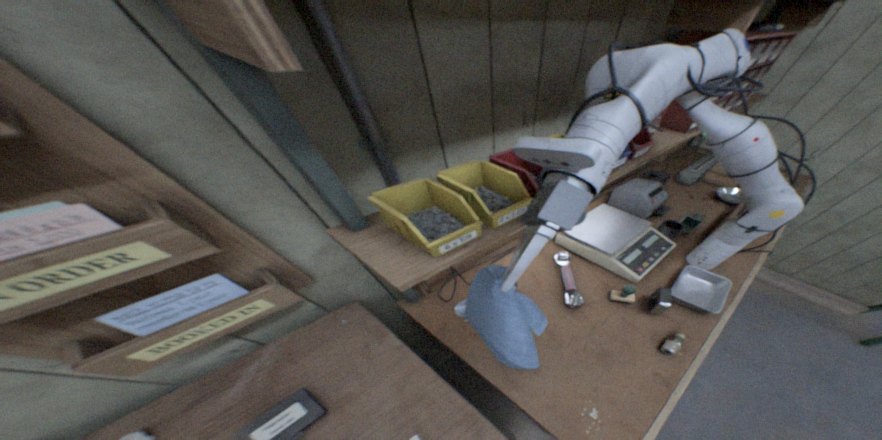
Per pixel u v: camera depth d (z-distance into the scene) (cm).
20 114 20.7
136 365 34.1
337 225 47.0
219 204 34.0
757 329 166.9
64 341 32.0
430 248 37.3
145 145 26.7
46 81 21.2
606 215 89.3
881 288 156.1
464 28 38.8
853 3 99.5
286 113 27.1
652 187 97.4
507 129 58.5
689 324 69.8
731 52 38.5
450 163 54.4
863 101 113.6
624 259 78.6
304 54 29.7
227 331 39.3
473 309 38.5
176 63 24.9
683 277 81.4
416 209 45.0
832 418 132.4
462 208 40.6
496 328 34.5
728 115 50.7
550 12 46.1
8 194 22.7
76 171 24.2
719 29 60.2
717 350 155.4
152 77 24.3
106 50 22.0
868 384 145.5
